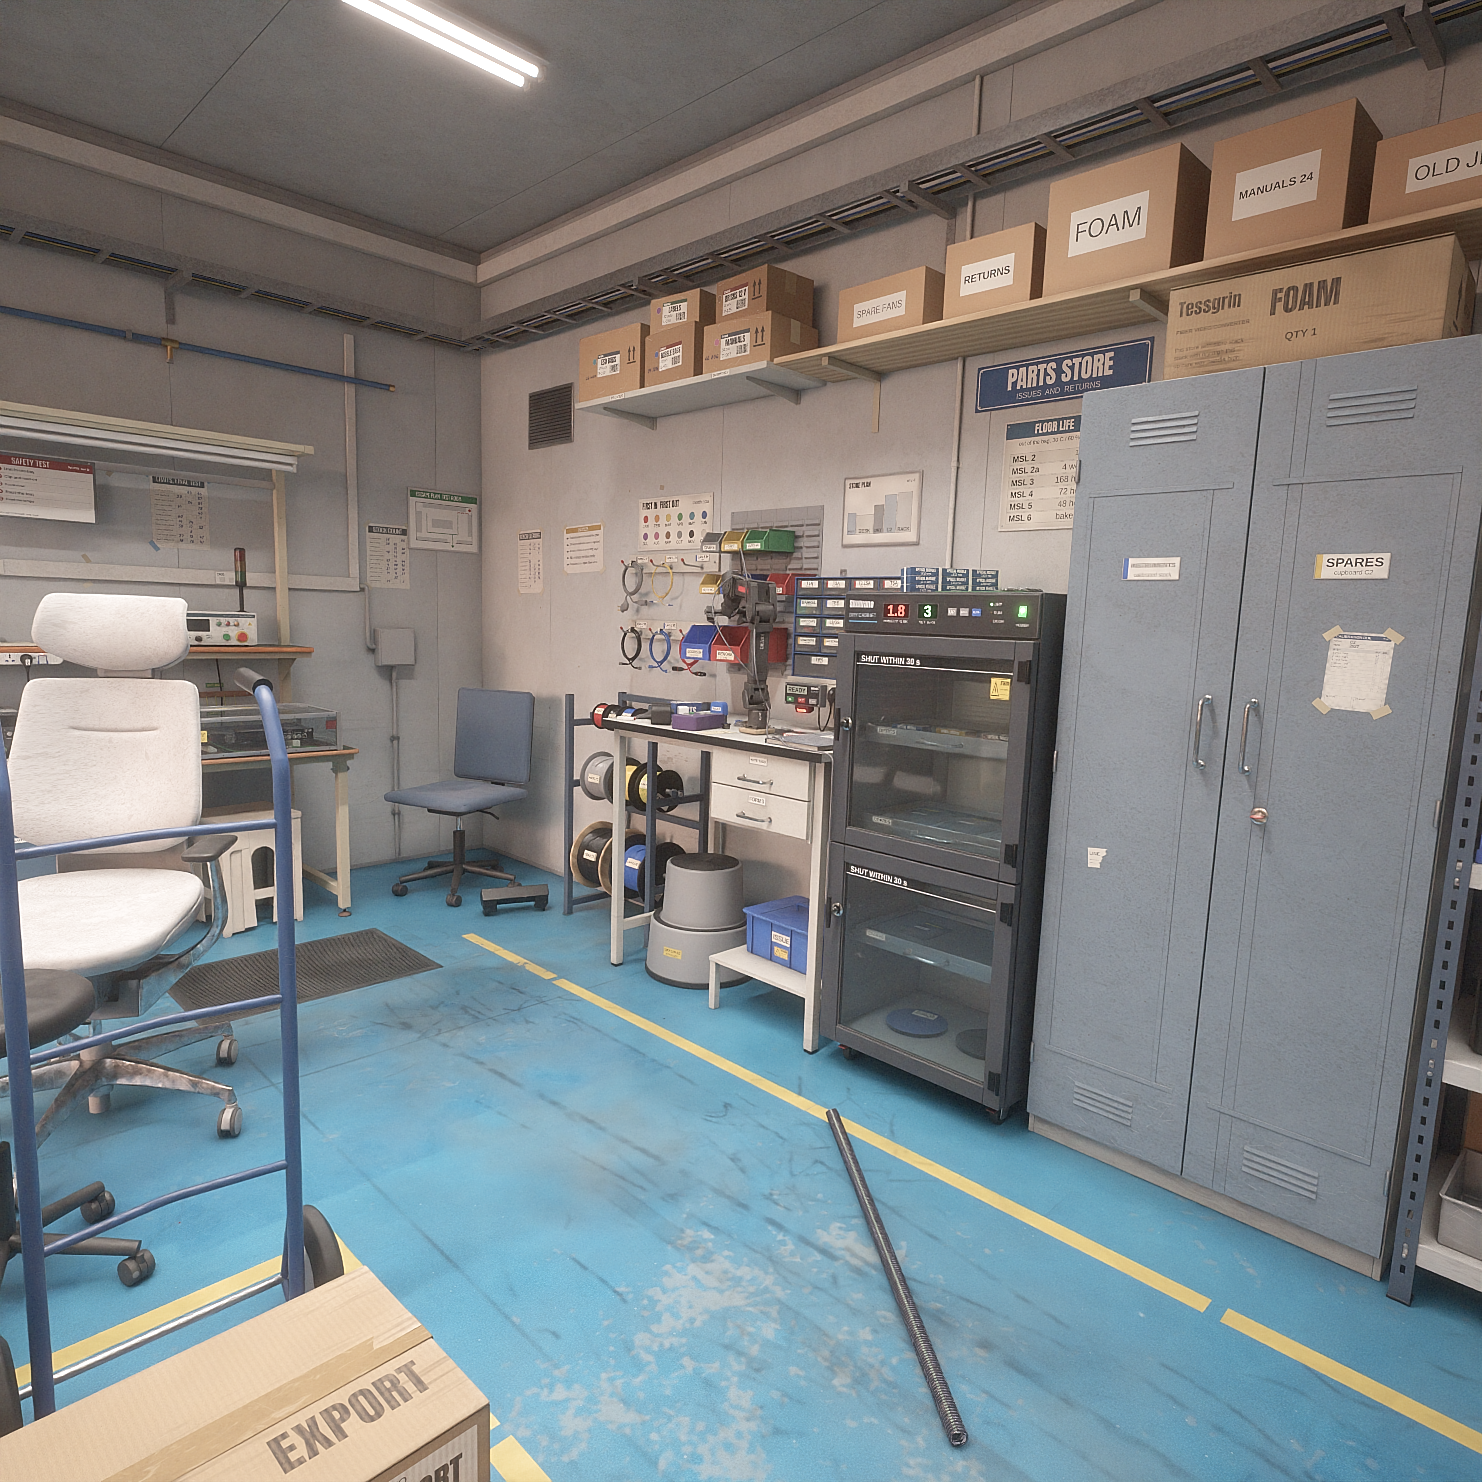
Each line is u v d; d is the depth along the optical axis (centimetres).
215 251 387.7
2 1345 136.1
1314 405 183.2
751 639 298.7
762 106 325.0
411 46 297.1
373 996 310.1
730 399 349.1
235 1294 159.6
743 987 328.1
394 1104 243.2
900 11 272.2
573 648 438.4
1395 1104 182.4
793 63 299.3
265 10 281.5
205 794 409.5
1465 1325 177.3
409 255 438.9
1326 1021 189.7
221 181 386.3
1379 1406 157.9
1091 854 221.6
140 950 207.3
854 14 274.2
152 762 243.4
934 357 286.8
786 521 339.8
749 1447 146.1
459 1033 285.2
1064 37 255.7
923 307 267.4
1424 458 171.8
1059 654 226.7
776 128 331.0
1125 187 225.0
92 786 240.3
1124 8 242.9
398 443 450.8
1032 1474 143.0
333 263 420.5
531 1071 263.1
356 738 453.5
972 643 228.7
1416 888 177.4
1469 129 180.4
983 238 253.5
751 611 293.4
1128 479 209.2
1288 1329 174.7
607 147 357.3
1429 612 172.9
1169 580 204.7
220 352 389.2
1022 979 233.4
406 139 356.2
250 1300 173.3
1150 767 210.5
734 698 366.6
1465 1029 189.0
